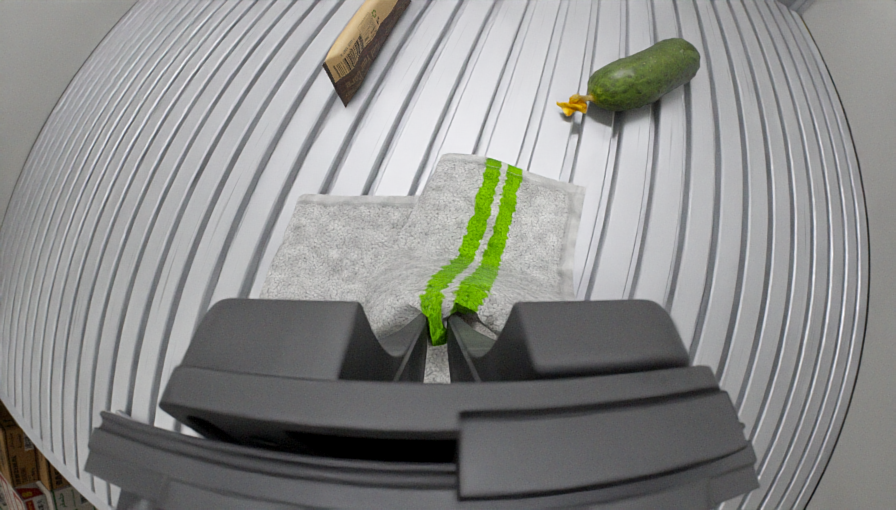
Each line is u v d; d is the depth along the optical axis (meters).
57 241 0.287
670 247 0.236
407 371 0.080
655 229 0.239
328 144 0.270
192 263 0.262
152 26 0.345
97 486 0.231
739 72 0.259
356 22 0.225
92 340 0.260
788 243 0.226
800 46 0.264
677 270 0.237
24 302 0.280
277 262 0.236
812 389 0.201
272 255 0.257
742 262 0.234
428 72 0.290
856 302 0.209
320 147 0.270
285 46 0.298
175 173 0.286
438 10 0.291
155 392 0.251
